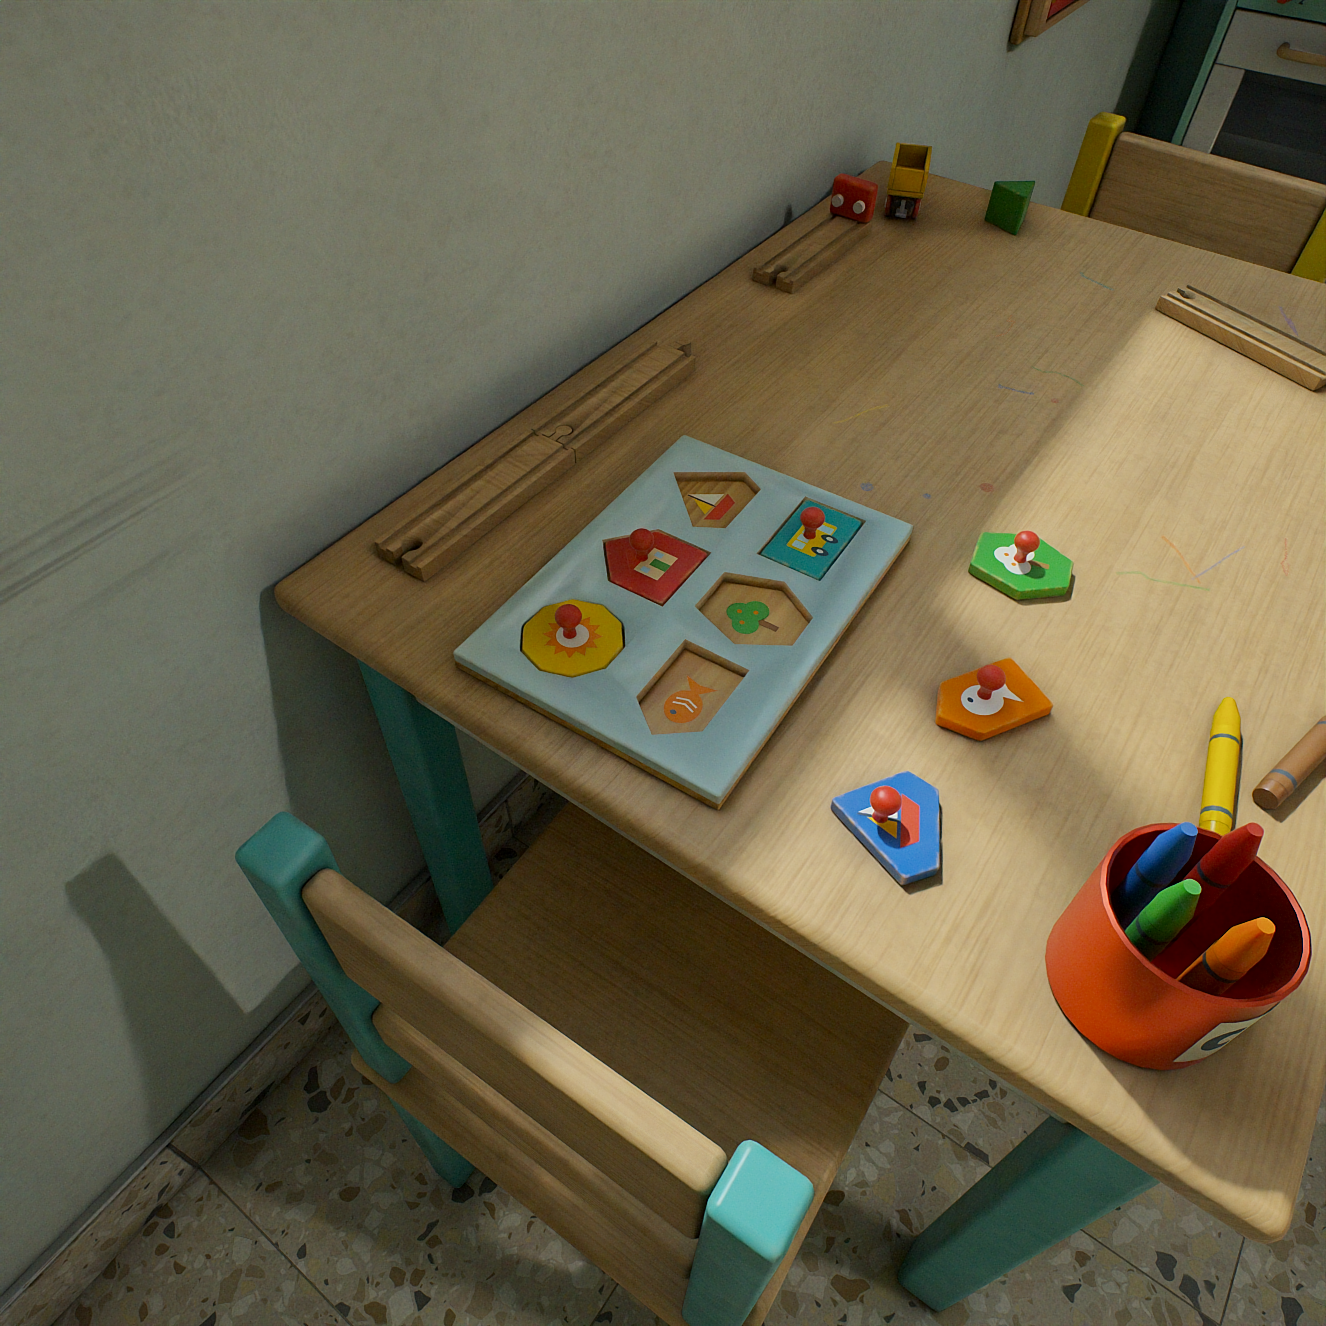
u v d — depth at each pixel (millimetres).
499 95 564
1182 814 473
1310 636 554
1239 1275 771
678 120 716
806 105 859
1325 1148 834
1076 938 387
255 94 445
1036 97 1377
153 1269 763
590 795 480
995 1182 570
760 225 889
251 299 492
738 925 666
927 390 716
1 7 353
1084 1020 393
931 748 498
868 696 520
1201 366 743
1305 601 573
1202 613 565
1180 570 590
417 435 639
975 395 712
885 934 429
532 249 649
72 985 608
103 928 608
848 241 853
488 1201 798
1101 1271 771
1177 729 508
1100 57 1551
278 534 578
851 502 608
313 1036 868
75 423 446
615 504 604
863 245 869
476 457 655
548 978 639
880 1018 624
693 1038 614
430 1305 750
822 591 555
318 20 454
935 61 1040
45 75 374
